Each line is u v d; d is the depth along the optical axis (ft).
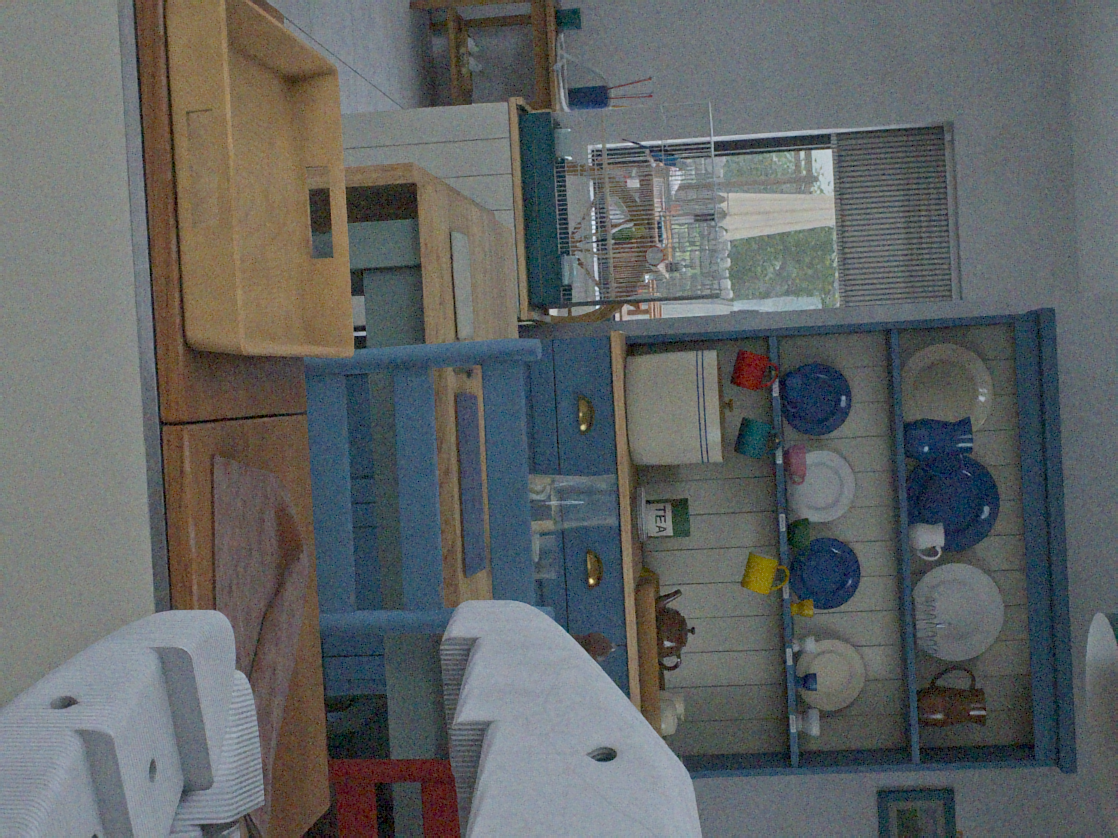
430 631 8.546
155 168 4.565
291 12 16.586
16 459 4.634
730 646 16.467
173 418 4.581
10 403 4.631
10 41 4.600
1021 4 23.648
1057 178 23.671
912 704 15.696
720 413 15.165
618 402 15.108
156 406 4.591
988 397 16.106
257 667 4.998
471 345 8.502
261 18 4.917
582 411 15.101
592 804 0.316
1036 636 15.555
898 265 24.054
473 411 9.714
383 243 9.175
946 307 16.272
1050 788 16.313
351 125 15.447
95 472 4.613
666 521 15.910
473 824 0.314
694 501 16.459
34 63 4.595
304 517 5.731
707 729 16.514
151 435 4.595
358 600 15.467
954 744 16.286
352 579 8.670
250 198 5.217
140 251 4.582
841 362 16.281
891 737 16.343
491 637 0.372
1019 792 16.343
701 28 24.089
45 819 0.325
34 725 0.347
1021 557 16.171
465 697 0.350
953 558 16.234
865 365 16.260
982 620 16.200
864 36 23.871
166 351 4.577
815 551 16.270
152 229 4.571
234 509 4.932
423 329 9.251
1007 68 23.693
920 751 16.187
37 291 4.614
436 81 24.435
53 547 4.631
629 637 15.162
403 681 9.321
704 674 16.500
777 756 16.308
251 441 5.166
